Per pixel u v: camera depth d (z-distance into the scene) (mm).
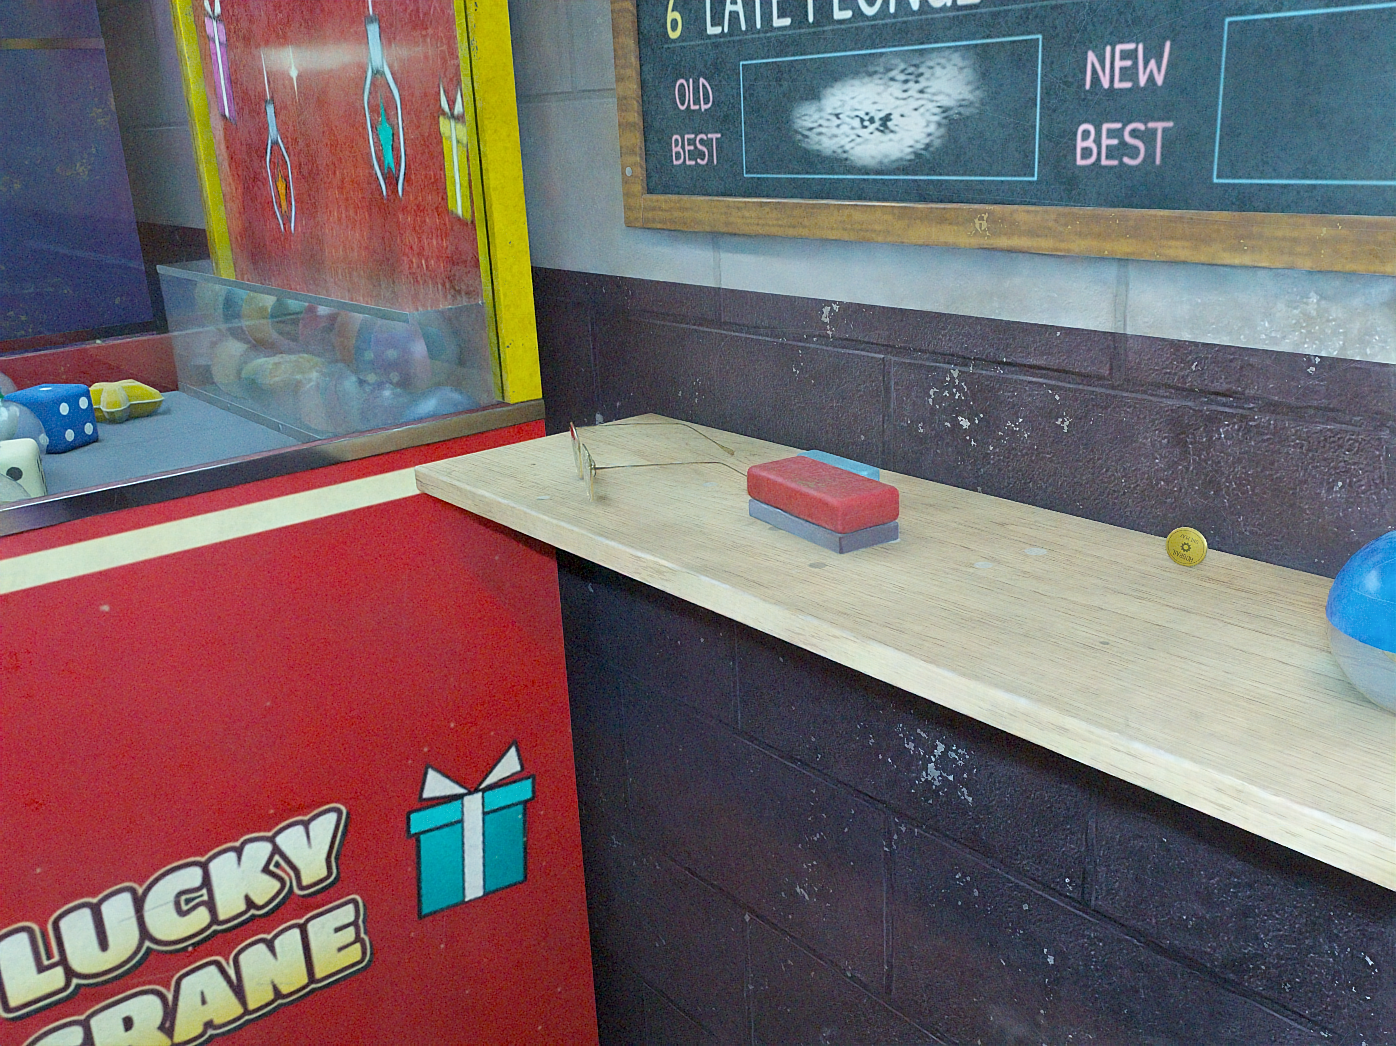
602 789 1511
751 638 1213
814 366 1058
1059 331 863
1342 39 670
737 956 1364
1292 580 752
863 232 954
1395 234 665
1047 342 873
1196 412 798
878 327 992
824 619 730
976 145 866
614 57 1137
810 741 1180
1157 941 920
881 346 994
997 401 918
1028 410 899
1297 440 752
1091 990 980
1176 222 758
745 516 920
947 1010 1118
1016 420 909
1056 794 962
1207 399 791
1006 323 896
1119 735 583
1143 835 907
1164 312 800
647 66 1116
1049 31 802
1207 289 774
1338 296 714
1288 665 643
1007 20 824
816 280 1033
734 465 1052
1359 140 675
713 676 1277
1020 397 902
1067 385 869
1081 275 840
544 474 1054
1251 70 710
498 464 1092
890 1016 1183
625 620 1382
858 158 951
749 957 1347
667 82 1100
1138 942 933
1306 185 702
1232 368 773
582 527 914
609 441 1149
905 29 889
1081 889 964
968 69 856
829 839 1192
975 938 1068
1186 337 792
